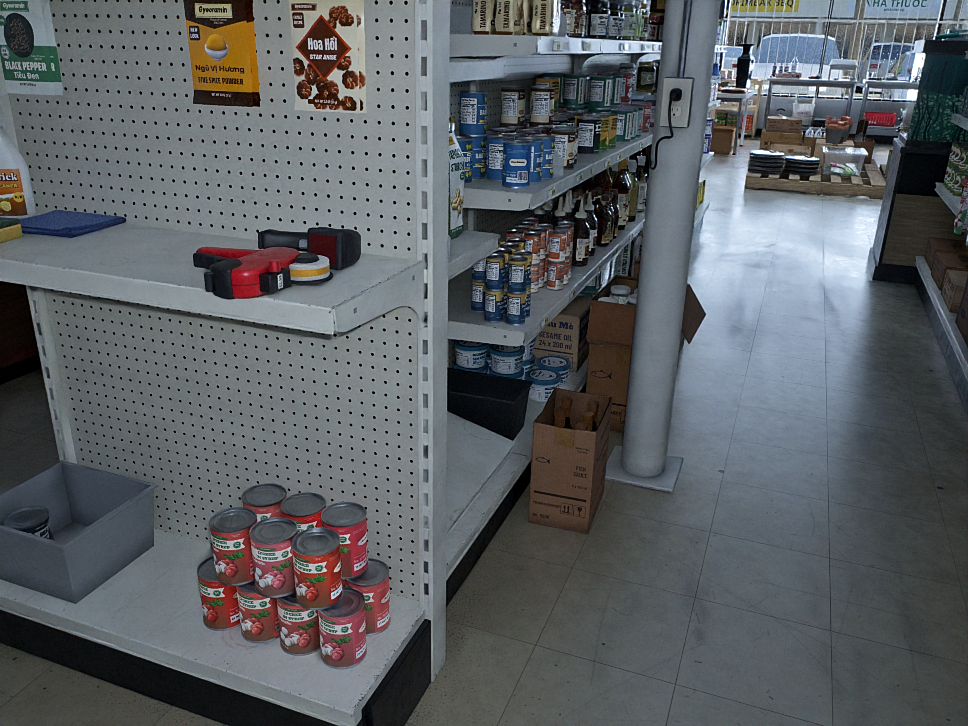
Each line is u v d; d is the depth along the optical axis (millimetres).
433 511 1518
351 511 1512
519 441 2291
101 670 1634
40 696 1607
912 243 4545
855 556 2118
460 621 1844
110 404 1762
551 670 1707
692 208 2175
